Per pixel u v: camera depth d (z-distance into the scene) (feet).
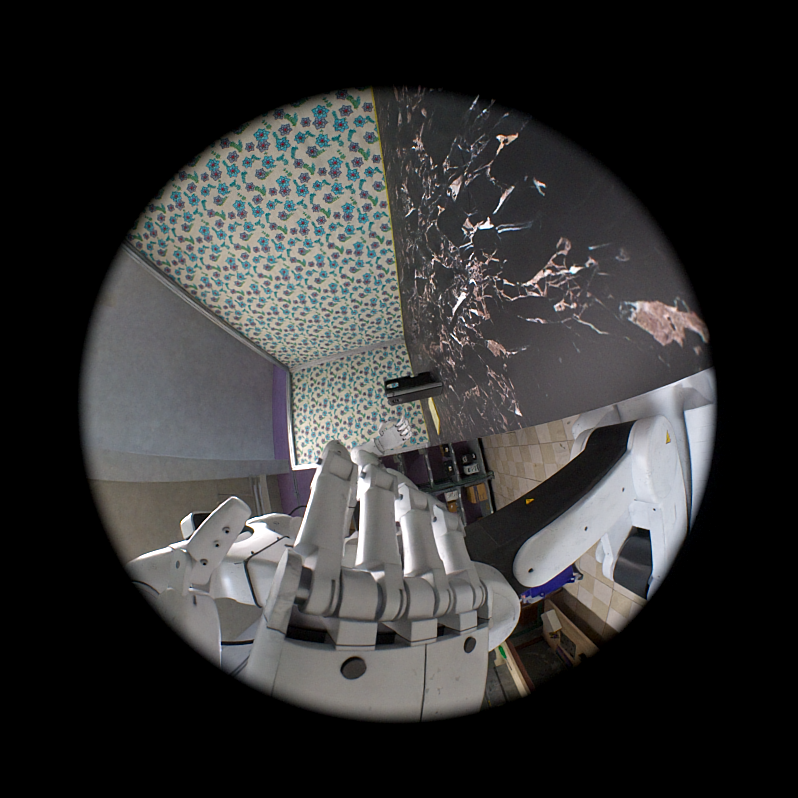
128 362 2.195
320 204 1.305
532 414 0.459
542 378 0.389
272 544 0.812
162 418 3.422
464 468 7.649
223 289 1.815
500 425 0.676
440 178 0.434
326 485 0.185
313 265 2.082
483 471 6.922
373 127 0.604
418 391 1.564
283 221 1.347
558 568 0.463
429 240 0.844
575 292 0.220
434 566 0.166
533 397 0.442
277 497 8.533
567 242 0.184
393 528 0.190
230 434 6.568
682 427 0.427
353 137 0.676
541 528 0.558
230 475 5.233
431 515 0.246
